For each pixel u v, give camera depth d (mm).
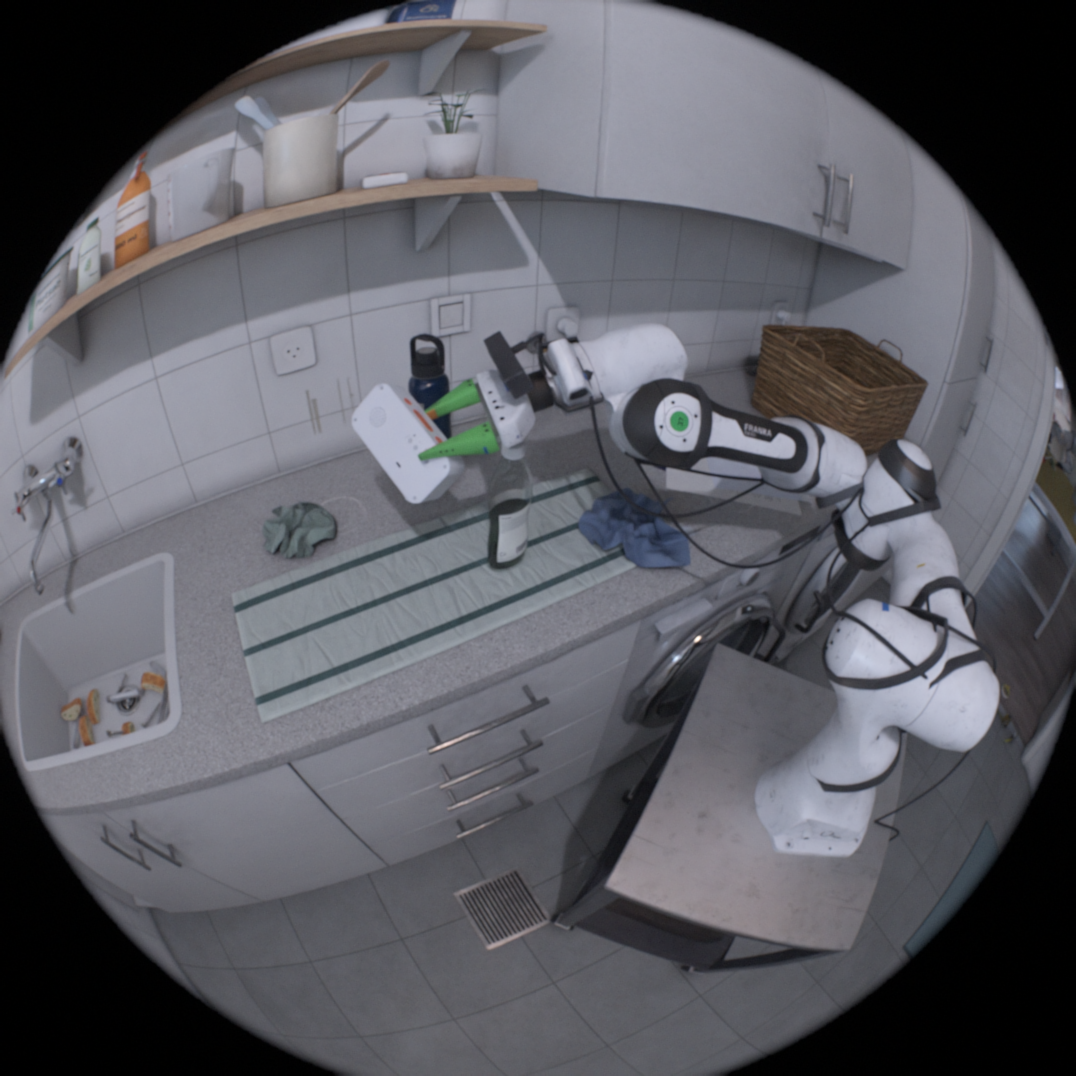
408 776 819
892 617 409
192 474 878
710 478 1034
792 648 1785
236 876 808
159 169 426
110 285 407
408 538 859
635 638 930
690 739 729
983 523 1497
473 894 1173
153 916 841
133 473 790
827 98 517
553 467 1033
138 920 707
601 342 616
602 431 1144
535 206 881
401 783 825
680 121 531
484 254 911
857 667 412
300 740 589
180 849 642
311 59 383
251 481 969
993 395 1260
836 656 437
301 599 755
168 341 687
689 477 1032
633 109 496
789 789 578
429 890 1173
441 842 1166
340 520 895
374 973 950
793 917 497
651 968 999
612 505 873
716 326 1343
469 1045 789
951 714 352
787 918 498
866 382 1326
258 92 425
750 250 1203
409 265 854
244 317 751
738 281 1264
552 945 1067
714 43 396
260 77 366
